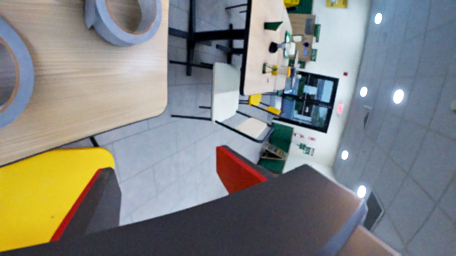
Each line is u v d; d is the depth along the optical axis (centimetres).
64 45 14.5
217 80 101.9
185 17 113.8
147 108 29.6
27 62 9.7
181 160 155.9
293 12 439.5
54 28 12.9
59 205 34.5
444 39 100.5
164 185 139.5
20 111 10.0
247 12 62.3
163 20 27.1
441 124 103.3
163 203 142.4
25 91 10.1
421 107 136.0
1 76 9.6
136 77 25.6
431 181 104.8
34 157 28.0
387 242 143.4
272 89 132.2
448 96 96.7
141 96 27.6
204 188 214.4
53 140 15.6
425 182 112.3
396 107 191.5
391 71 215.9
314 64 456.8
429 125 120.0
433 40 117.2
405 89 172.2
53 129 15.4
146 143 111.9
